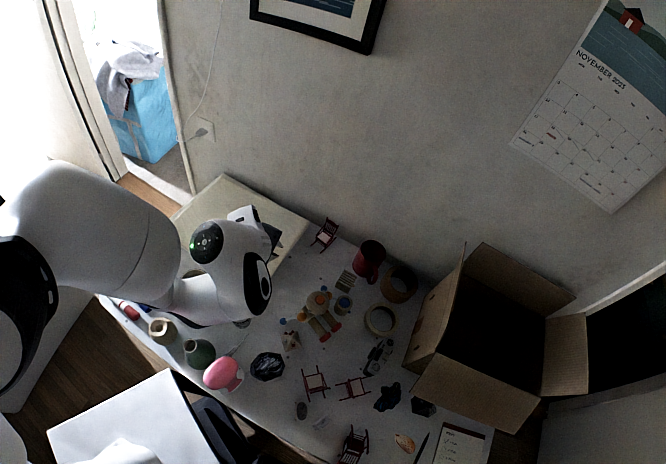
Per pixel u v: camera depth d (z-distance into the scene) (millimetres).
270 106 704
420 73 490
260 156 862
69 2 791
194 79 739
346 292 817
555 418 1282
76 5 3009
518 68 399
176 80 771
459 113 512
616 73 308
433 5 389
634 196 421
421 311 825
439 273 877
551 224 572
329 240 870
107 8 2216
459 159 583
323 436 592
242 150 879
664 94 277
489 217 648
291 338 670
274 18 500
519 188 557
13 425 729
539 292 650
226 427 986
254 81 665
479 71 437
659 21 215
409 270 868
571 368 540
